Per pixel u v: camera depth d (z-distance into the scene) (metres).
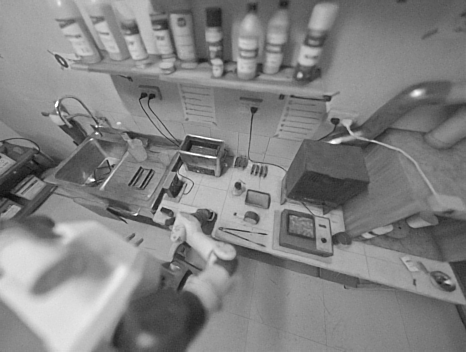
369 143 0.876
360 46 0.592
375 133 0.731
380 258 0.848
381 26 0.541
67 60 0.951
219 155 0.982
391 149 0.727
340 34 0.580
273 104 0.850
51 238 0.255
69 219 1.845
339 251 0.871
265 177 1.143
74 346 0.259
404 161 0.670
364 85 0.683
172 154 1.266
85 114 1.284
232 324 1.319
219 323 1.324
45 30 0.842
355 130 0.786
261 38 0.645
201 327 0.327
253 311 1.361
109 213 1.147
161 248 1.651
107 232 0.400
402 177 0.647
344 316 1.330
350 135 0.797
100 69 0.717
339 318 1.324
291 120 0.895
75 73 1.014
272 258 1.425
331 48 0.616
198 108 0.988
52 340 0.262
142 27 0.719
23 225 0.262
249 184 1.115
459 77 0.591
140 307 0.290
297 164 0.835
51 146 1.988
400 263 0.833
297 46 0.637
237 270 1.528
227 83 0.624
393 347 1.225
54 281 0.245
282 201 0.983
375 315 1.329
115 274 0.317
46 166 2.155
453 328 1.275
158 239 1.701
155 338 0.242
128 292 0.315
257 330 1.295
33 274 0.220
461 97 0.554
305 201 0.917
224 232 0.940
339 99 0.751
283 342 1.254
